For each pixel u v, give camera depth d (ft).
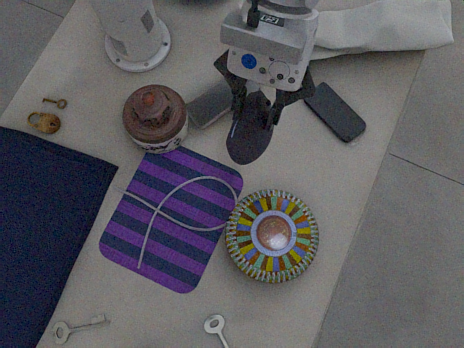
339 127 2.530
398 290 4.295
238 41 1.501
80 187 2.400
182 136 2.423
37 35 5.077
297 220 2.159
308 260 2.138
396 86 2.660
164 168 2.496
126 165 2.506
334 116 2.549
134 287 2.324
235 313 2.287
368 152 2.545
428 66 4.953
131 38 2.389
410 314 4.234
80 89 2.637
